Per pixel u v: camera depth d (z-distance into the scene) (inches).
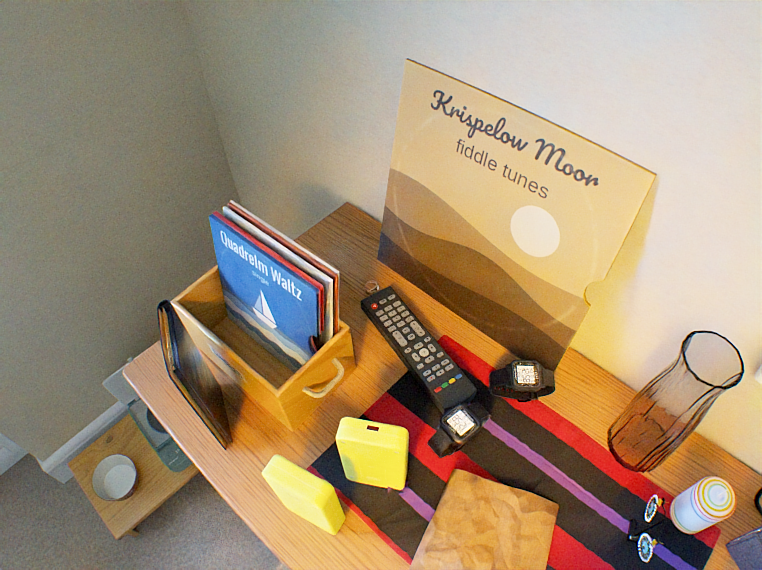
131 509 44.90
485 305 27.05
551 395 25.72
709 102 15.08
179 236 46.50
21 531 45.78
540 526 21.17
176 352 18.86
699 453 23.31
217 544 46.36
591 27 16.45
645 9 14.74
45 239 35.83
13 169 31.17
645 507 21.80
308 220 41.63
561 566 20.40
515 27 18.55
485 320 27.55
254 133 39.09
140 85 35.55
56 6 27.79
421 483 23.00
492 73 20.68
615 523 21.44
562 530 21.39
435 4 20.39
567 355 27.18
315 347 23.87
